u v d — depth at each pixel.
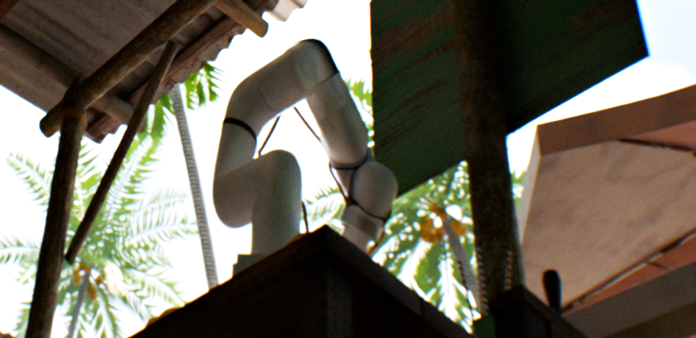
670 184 3.159
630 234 3.282
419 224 17.857
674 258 3.431
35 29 3.533
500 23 2.163
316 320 1.332
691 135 2.979
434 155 2.154
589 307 1.335
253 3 3.318
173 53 3.257
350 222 1.903
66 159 3.390
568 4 2.036
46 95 3.786
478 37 2.089
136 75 3.660
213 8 3.396
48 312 3.092
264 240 1.632
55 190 3.328
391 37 2.429
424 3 2.386
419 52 2.328
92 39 3.547
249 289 1.438
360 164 1.947
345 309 1.348
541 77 2.012
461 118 2.137
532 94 2.012
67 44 3.574
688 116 2.574
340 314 1.337
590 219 3.161
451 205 17.270
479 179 1.913
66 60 3.640
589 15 1.982
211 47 3.540
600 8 1.967
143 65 3.634
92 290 30.544
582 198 3.082
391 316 1.429
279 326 1.487
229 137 1.863
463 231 17.310
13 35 3.459
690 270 1.247
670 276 1.265
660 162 3.080
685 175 3.152
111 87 3.464
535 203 3.035
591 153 2.969
